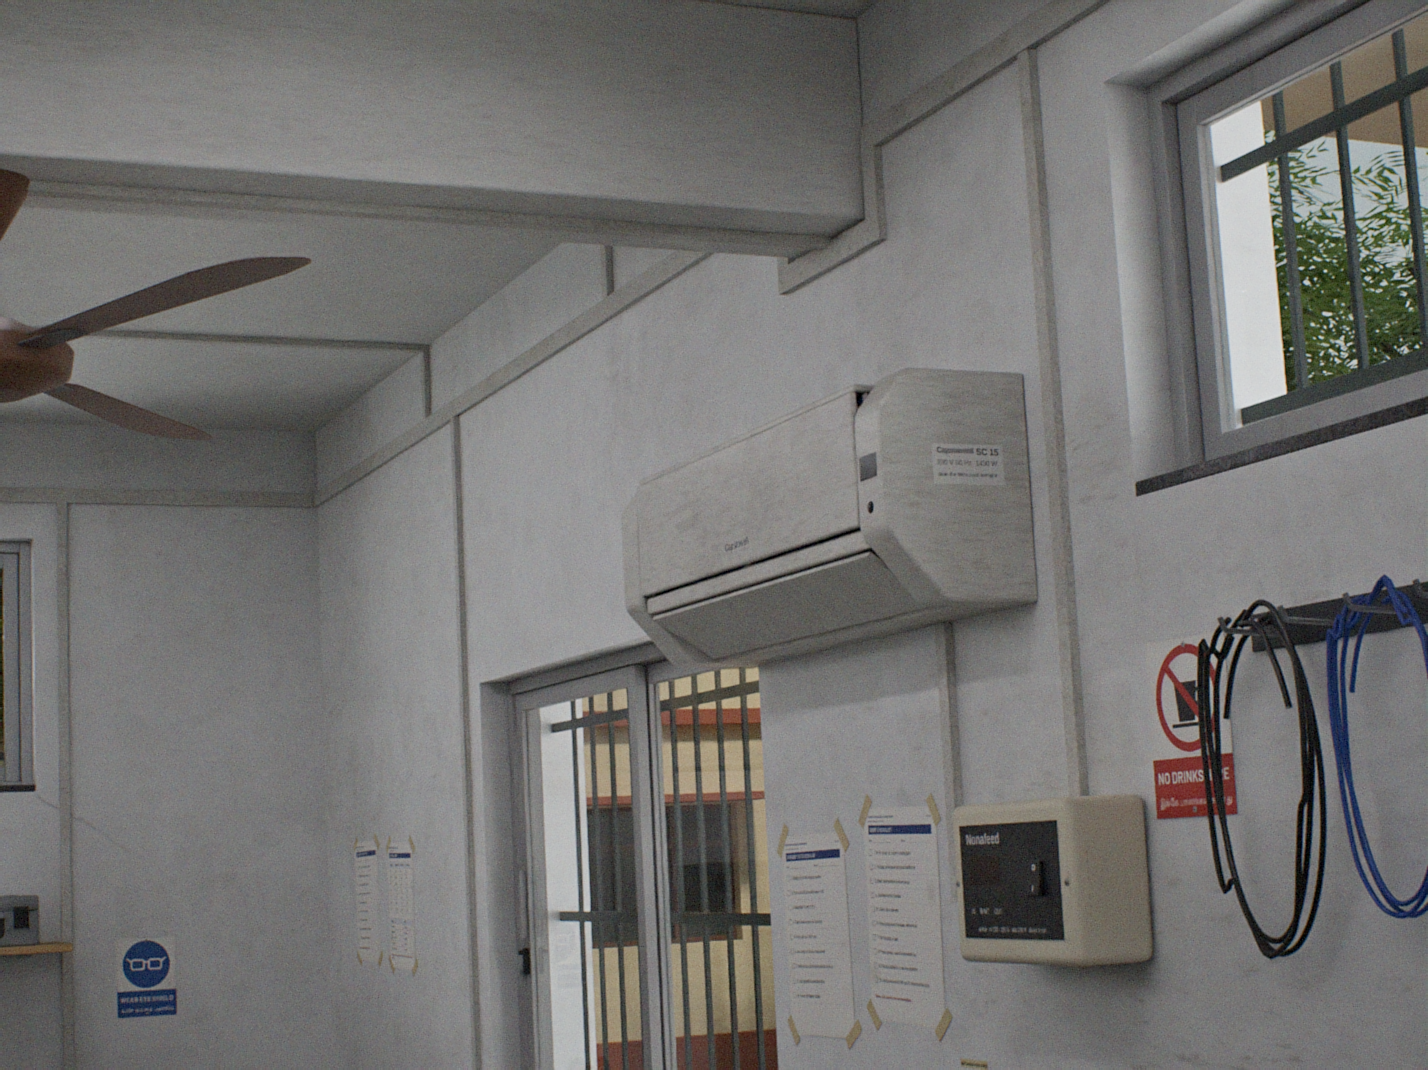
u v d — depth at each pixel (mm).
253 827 5951
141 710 5878
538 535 4511
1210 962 2484
